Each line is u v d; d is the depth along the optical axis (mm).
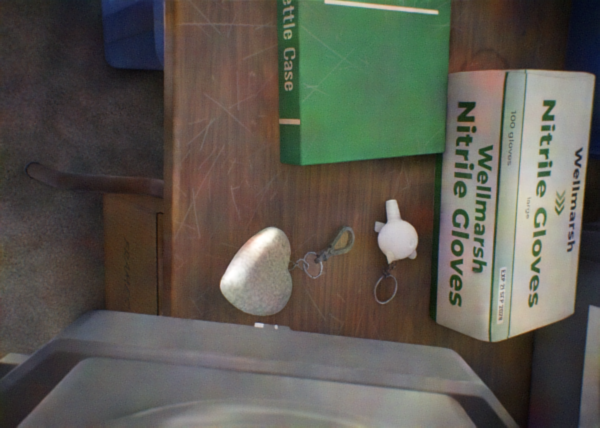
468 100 458
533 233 476
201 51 359
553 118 469
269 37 385
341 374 122
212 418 60
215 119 371
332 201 436
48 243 1055
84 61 1045
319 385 119
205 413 61
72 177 847
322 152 391
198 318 385
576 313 571
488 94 443
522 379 618
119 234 1033
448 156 479
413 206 486
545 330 602
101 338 123
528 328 494
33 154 1019
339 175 436
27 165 998
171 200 365
